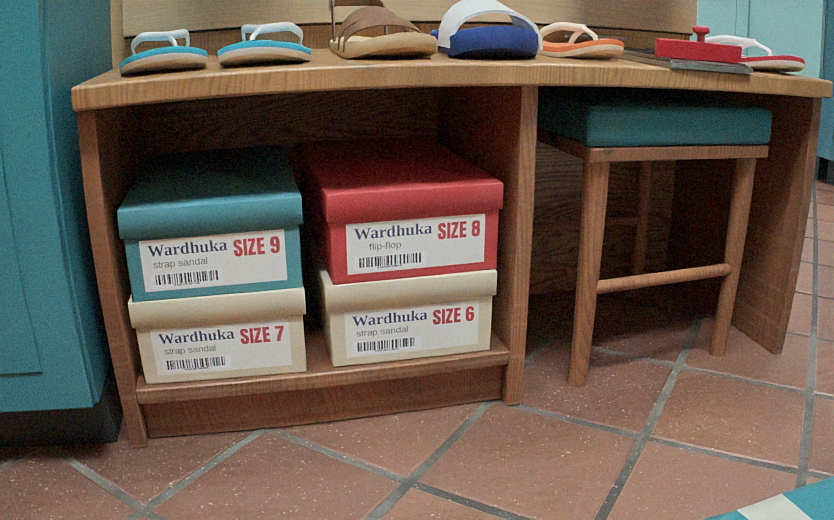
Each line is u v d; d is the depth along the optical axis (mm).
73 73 681
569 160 1157
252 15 936
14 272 612
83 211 721
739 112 846
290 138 1021
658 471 738
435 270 799
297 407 820
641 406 871
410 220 770
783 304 966
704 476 723
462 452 784
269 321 763
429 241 785
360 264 770
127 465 726
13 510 622
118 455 742
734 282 950
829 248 1479
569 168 1162
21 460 708
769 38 2250
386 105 1044
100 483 691
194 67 711
